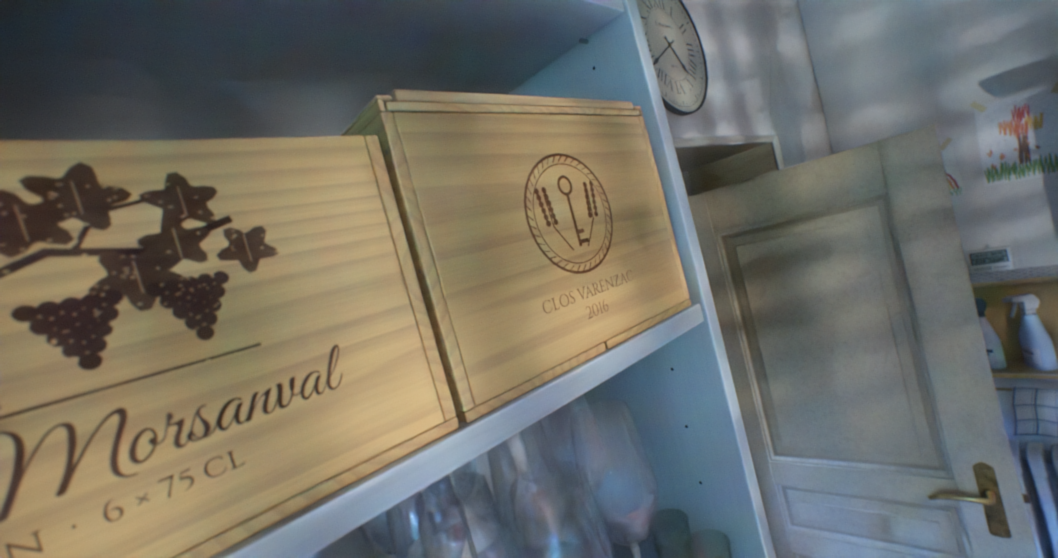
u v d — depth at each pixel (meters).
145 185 0.189
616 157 0.401
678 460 0.509
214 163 0.206
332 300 0.231
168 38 0.304
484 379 0.282
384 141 0.265
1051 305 1.676
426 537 0.599
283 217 0.221
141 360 0.181
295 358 0.216
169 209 0.193
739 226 1.541
